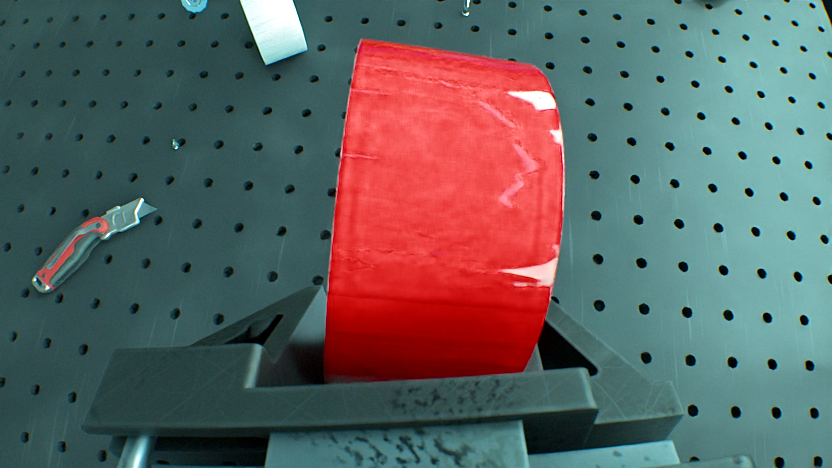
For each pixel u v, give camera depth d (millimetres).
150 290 494
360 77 92
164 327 481
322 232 523
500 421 72
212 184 537
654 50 623
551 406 70
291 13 519
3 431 437
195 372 80
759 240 522
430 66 99
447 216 87
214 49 605
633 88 590
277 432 73
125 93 582
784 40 630
